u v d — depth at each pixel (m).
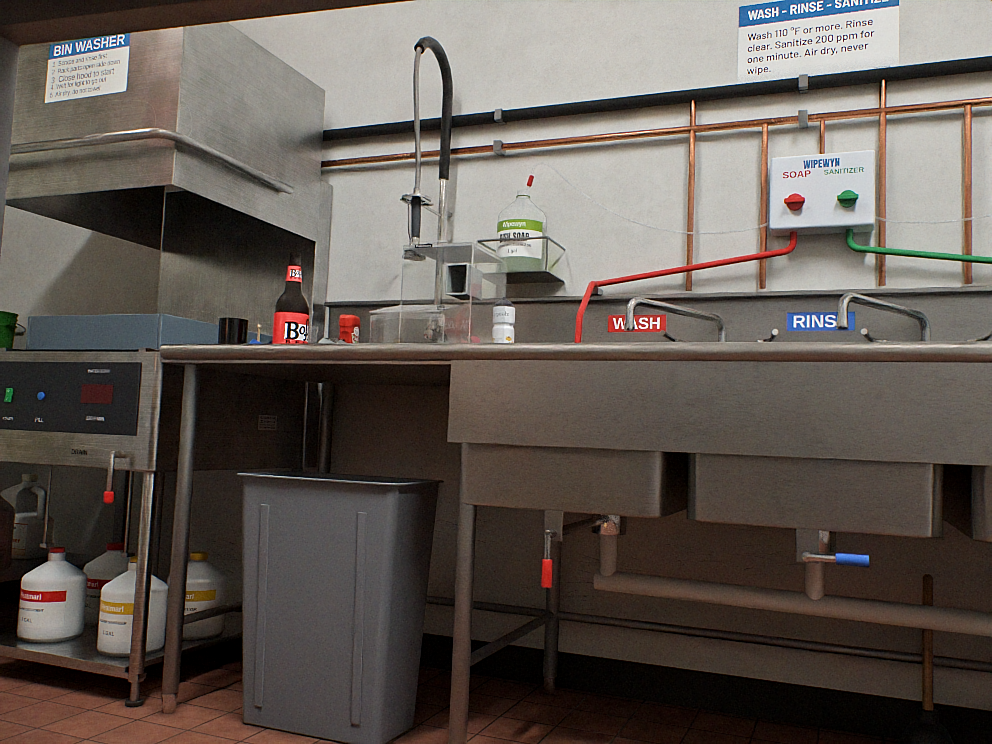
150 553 2.212
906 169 2.283
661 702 2.390
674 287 2.485
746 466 1.658
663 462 1.735
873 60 2.336
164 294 3.077
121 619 2.283
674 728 2.178
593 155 2.614
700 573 2.385
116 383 2.251
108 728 2.012
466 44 2.812
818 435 1.585
